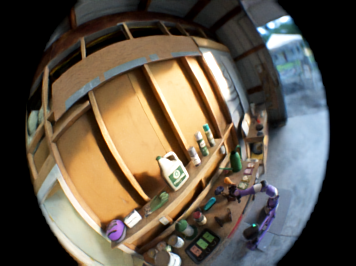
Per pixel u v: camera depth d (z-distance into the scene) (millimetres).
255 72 2003
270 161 1353
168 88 1006
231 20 1470
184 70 1155
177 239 559
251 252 350
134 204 708
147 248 565
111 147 606
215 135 1345
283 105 1586
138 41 738
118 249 790
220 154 1384
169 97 1003
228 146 1530
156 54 844
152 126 885
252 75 2132
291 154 922
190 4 1071
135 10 844
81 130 524
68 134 436
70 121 417
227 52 2017
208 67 1319
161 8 1056
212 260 481
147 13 952
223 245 611
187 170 851
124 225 450
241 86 1985
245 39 1603
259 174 1377
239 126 1655
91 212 433
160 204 590
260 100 2297
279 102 1701
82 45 384
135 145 789
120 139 723
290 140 1126
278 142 1465
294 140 1000
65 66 679
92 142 581
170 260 339
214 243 447
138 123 818
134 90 819
